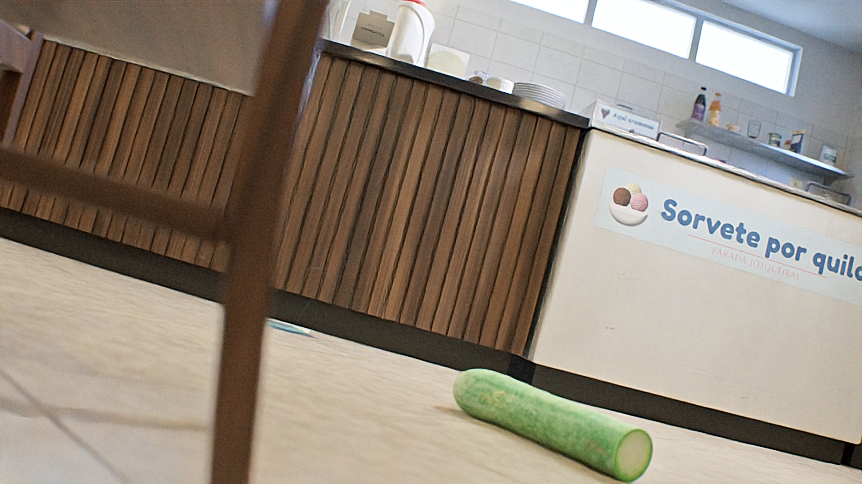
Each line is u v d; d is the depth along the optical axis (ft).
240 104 8.605
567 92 17.982
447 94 8.788
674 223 8.762
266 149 1.783
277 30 1.794
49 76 8.457
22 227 8.463
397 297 8.619
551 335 8.574
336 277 8.574
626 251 8.697
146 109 8.533
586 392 8.739
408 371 7.160
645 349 8.656
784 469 6.973
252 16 2.039
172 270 8.586
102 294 6.127
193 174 8.502
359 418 4.090
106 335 4.289
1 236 8.436
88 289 6.166
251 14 2.023
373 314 8.586
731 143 18.004
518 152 8.820
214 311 7.536
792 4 17.414
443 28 17.817
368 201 8.649
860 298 8.922
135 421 2.698
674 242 8.750
